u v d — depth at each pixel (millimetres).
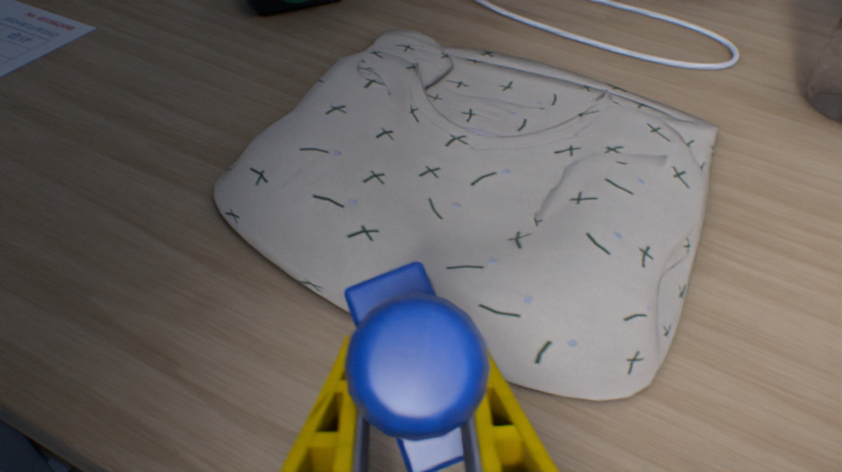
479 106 355
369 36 418
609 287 238
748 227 309
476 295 239
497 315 235
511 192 296
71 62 364
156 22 407
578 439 218
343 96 320
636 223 267
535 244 258
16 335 229
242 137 326
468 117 346
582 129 329
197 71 369
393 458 207
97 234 268
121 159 305
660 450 218
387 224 263
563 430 220
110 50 377
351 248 254
